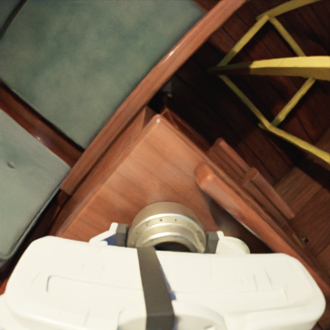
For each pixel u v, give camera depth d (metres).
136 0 0.481
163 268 0.131
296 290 0.109
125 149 0.198
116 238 0.183
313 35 0.882
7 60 0.509
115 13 0.494
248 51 0.929
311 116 1.066
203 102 1.023
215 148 0.459
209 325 0.093
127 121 0.389
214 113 1.046
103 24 0.504
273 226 0.213
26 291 0.094
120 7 0.487
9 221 0.285
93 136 0.623
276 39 0.902
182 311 0.086
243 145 1.117
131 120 0.391
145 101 0.377
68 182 0.429
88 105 0.584
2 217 0.279
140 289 0.114
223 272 0.130
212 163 0.193
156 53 0.541
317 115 1.064
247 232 0.222
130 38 0.523
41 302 0.090
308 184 1.014
